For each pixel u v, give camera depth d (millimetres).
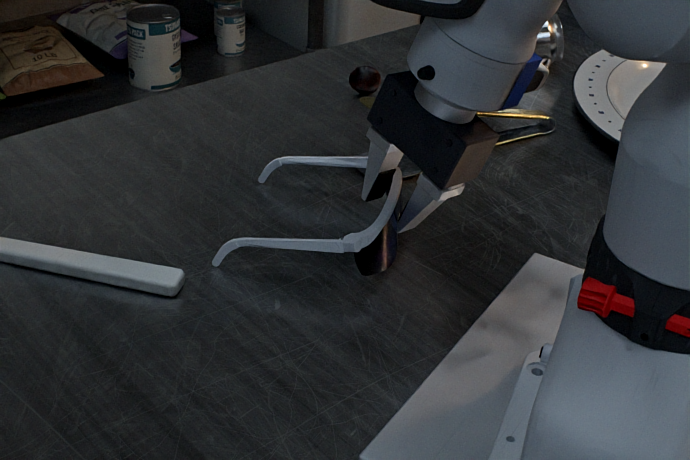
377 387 766
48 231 922
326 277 881
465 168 858
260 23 3120
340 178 1024
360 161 977
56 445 699
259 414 736
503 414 733
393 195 898
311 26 2777
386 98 874
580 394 635
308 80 1214
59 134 1077
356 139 1095
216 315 830
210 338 806
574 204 1002
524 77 825
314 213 967
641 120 620
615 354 637
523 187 1025
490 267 905
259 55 2803
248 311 837
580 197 1014
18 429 710
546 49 1239
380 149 902
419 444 704
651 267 626
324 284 873
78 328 808
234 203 976
